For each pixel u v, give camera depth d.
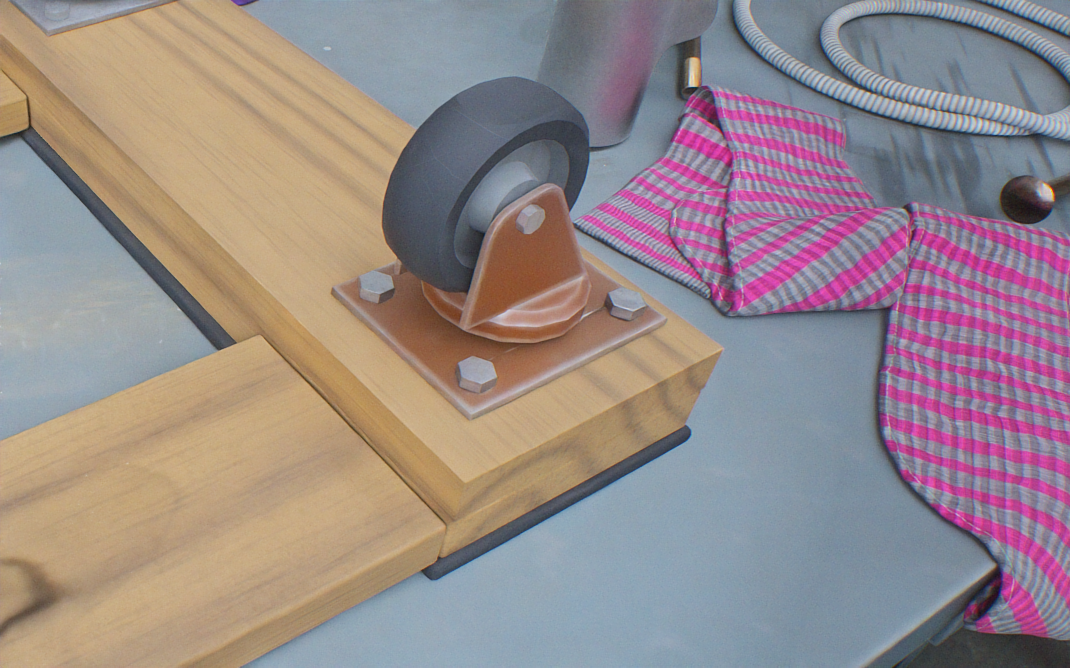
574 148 0.357
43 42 0.590
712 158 0.564
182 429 0.410
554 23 0.572
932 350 0.465
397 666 0.368
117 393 0.425
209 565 0.365
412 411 0.383
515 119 0.337
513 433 0.374
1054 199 0.518
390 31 0.698
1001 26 0.674
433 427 0.378
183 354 0.483
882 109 0.607
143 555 0.369
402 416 0.382
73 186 0.569
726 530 0.404
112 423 0.413
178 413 0.416
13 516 0.382
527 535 0.406
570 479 0.404
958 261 0.496
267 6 0.727
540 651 0.370
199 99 0.542
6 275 0.527
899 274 0.475
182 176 0.493
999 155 0.581
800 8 0.712
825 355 0.471
